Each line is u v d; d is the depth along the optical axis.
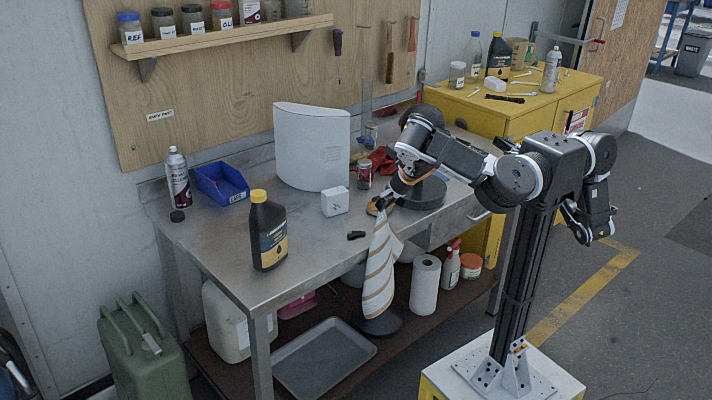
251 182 1.825
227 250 1.482
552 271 2.752
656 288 2.653
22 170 1.485
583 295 2.591
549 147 1.137
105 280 1.801
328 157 1.712
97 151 1.607
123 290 1.865
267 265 1.388
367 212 1.673
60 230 1.626
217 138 1.832
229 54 1.734
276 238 1.379
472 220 1.844
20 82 1.395
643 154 4.028
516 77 2.595
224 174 1.816
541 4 2.981
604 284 2.669
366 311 1.581
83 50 1.468
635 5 3.339
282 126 1.705
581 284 2.666
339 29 1.943
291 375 1.850
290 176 1.796
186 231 1.558
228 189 1.771
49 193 1.560
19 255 1.572
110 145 1.627
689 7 5.798
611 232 1.346
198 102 1.727
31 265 1.608
